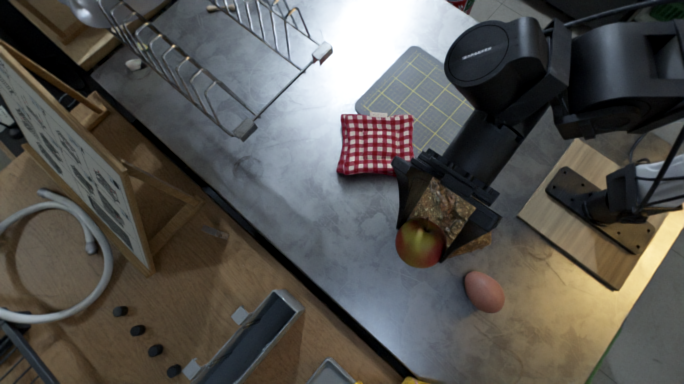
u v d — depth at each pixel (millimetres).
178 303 695
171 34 823
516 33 252
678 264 1408
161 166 776
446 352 619
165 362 666
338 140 736
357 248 673
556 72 260
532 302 637
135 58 808
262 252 717
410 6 824
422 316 636
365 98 758
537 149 717
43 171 782
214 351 668
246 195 710
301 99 765
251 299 692
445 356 617
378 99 756
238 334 603
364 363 655
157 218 744
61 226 745
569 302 635
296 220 692
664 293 1380
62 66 1165
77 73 1149
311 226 688
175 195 649
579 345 615
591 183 673
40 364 621
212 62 799
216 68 794
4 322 641
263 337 669
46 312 698
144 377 660
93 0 470
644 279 642
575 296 637
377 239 677
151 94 781
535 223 666
